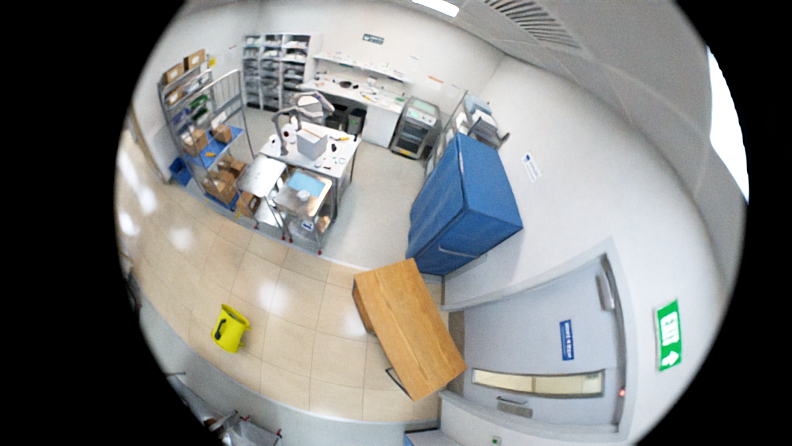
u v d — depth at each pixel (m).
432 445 0.652
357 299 1.454
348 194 2.608
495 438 0.496
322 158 1.731
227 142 1.115
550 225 1.136
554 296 0.982
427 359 0.964
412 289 1.261
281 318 1.265
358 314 1.727
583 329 0.664
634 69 0.215
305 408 0.710
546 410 0.483
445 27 2.133
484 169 1.572
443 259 1.855
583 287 0.802
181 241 0.748
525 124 1.671
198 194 1.199
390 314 1.082
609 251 0.650
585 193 0.910
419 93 3.165
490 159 1.759
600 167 0.819
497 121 2.247
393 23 2.067
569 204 1.020
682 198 0.256
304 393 0.843
